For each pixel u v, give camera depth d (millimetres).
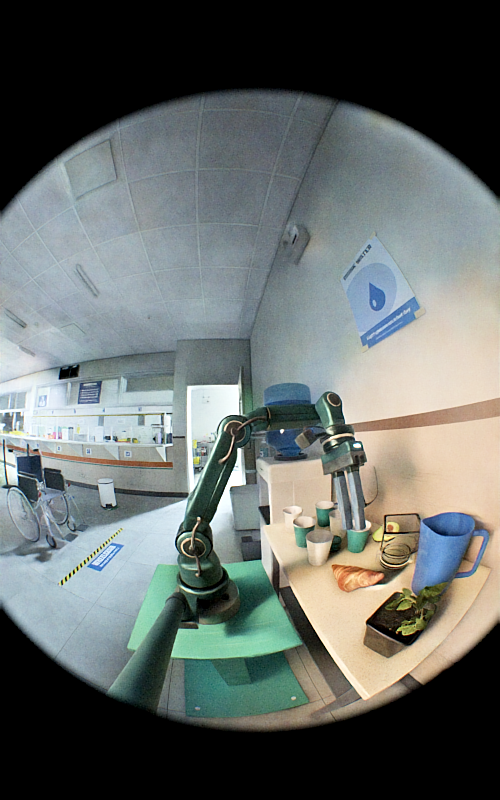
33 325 1364
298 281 1129
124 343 3035
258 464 1021
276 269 1599
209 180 626
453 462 264
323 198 548
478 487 175
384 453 528
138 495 2742
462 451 241
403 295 373
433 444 336
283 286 1451
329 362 877
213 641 142
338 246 610
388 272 398
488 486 147
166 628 69
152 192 595
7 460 1784
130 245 1090
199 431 6436
